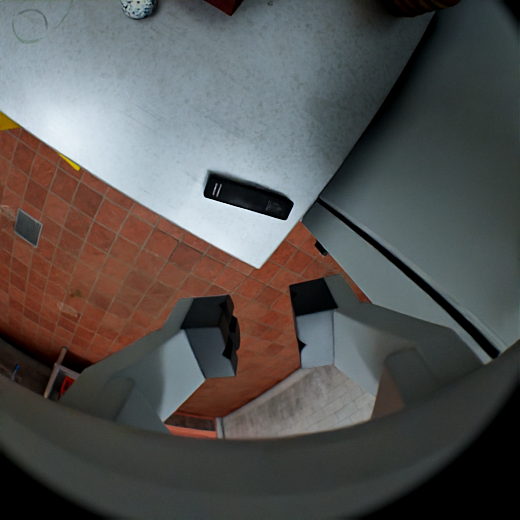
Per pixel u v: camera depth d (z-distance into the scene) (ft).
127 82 0.619
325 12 0.604
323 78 0.692
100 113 0.638
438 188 0.497
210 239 0.845
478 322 0.263
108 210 3.723
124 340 4.886
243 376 6.054
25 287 4.025
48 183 3.375
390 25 0.630
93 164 0.691
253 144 0.745
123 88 0.624
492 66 0.381
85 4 0.492
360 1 0.590
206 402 6.556
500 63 0.348
